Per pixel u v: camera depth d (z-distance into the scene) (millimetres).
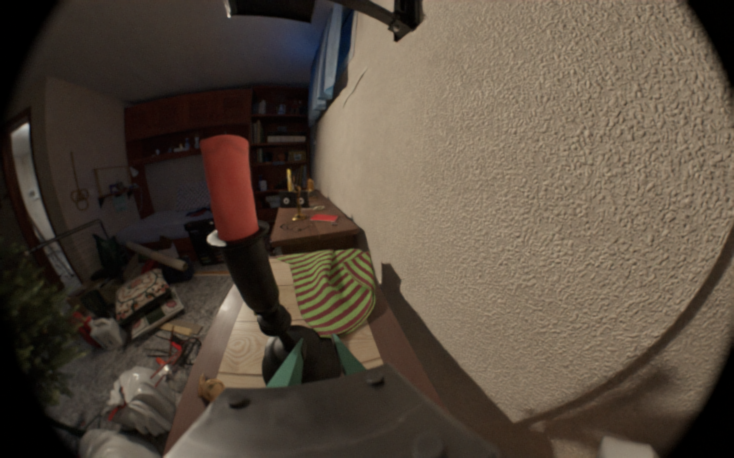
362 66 485
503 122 134
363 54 462
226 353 144
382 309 297
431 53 187
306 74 1405
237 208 75
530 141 113
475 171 185
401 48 289
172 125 925
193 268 1009
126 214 673
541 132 99
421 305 314
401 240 432
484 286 184
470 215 202
